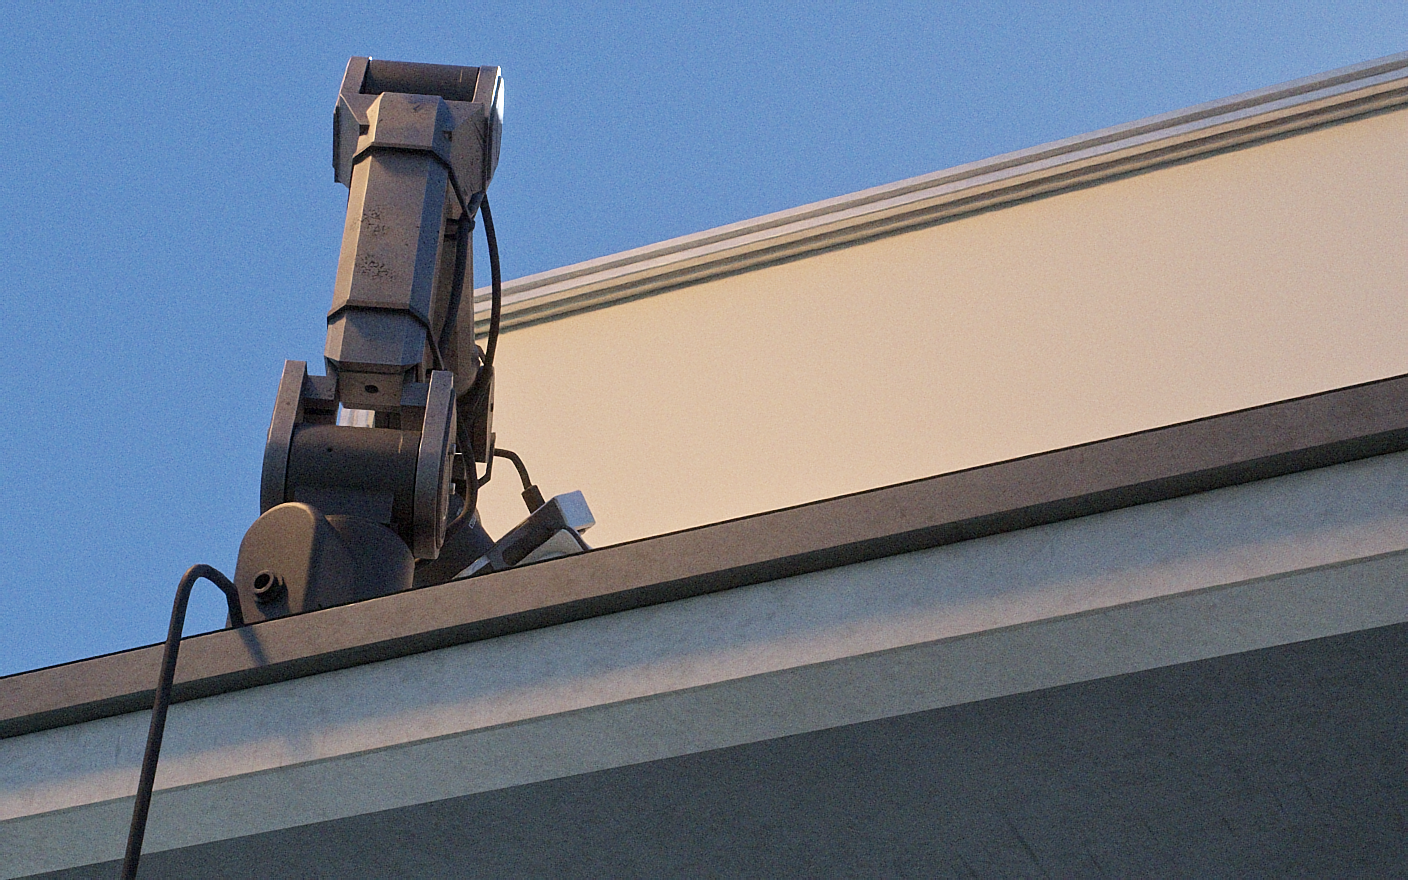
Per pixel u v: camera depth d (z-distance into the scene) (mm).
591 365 2464
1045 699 1169
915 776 1225
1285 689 1153
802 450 2304
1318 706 1163
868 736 1200
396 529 1297
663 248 2468
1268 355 2161
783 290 2419
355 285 1376
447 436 1324
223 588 1195
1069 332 2258
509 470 2432
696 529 1128
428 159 1427
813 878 1305
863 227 2406
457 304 1424
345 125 1464
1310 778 1209
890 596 1078
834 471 2277
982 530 1075
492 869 1314
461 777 1156
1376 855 1260
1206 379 2173
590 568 1137
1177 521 1043
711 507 2310
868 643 1070
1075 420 2203
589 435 2416
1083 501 1056
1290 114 2265
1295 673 1143
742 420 2351
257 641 1193
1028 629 1046
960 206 2374
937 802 1242
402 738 1141
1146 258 2269
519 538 1782
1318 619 1031
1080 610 1038
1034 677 1072
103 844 1219
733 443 2341
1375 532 1004
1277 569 1012
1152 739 1190
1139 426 2174
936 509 1080
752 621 1100
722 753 1218
